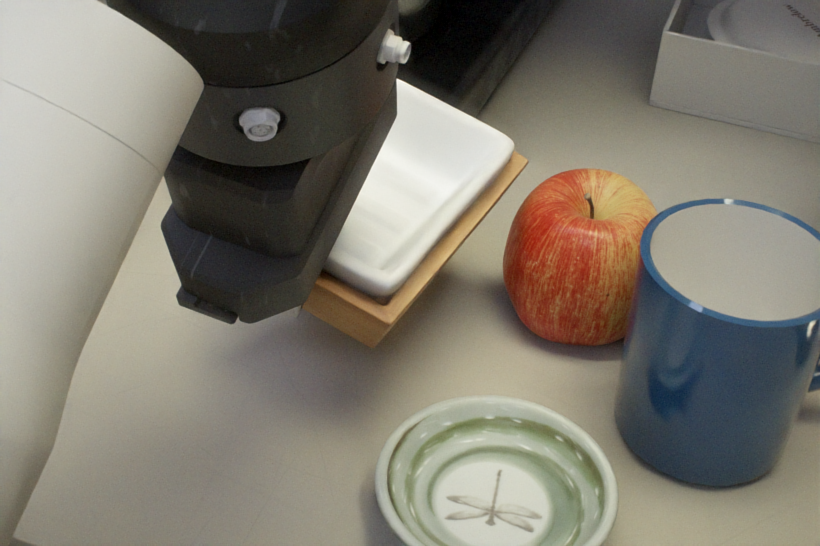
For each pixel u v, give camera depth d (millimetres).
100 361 577
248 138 385
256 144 388
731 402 502
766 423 513
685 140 749
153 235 651
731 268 555
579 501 513
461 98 699
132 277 624
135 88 278
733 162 734
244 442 544
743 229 542
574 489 518
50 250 270
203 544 500
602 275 564
